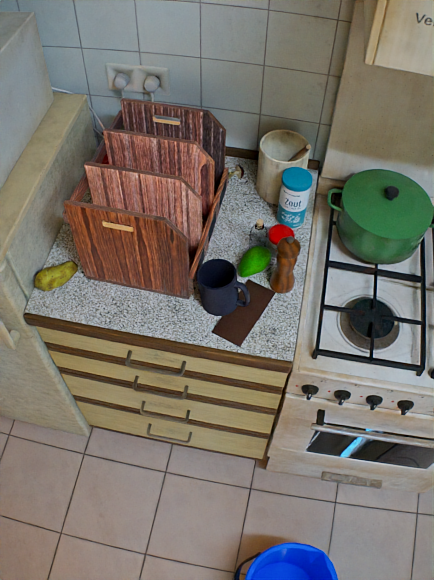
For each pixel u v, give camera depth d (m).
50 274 1.231
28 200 1.163
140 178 1.123
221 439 1.715
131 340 1.211
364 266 1.311
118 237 1.120
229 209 1.401
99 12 1.204
